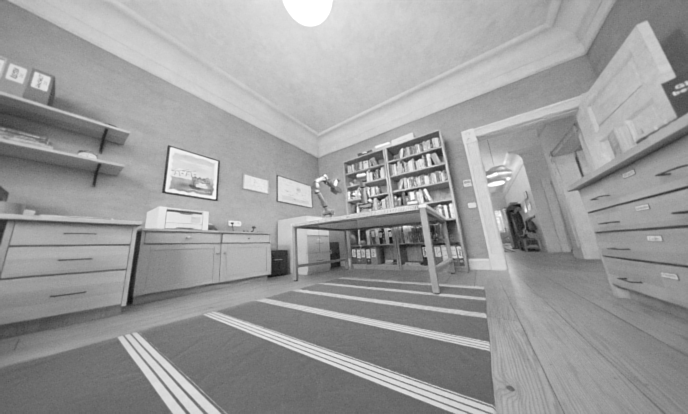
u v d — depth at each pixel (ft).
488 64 8.032
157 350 2.277
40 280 3.096
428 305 3.486
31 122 4.665
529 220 17.631
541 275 5.901
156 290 4.719
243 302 4.283
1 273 2.895
